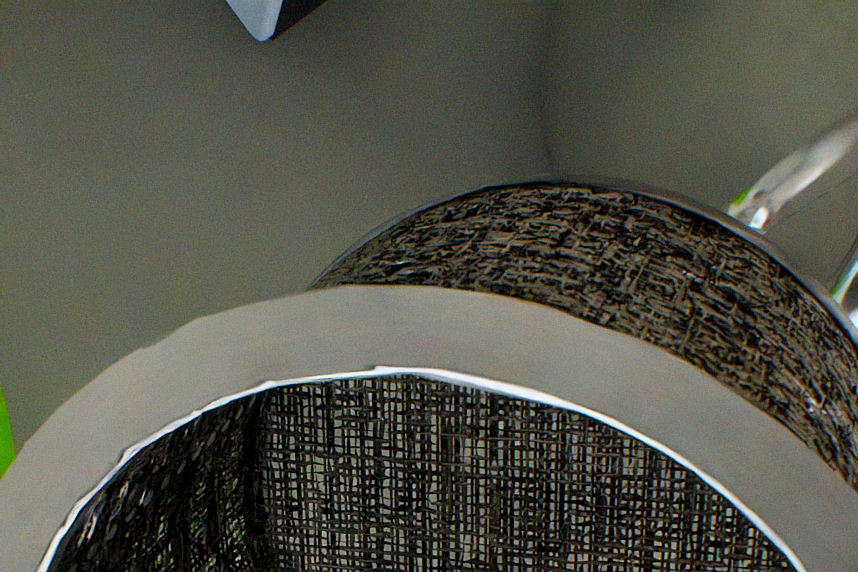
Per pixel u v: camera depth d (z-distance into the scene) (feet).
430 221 0.485
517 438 0.540
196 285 1.026
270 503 0.581
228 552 0.564
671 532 0.536
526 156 1.051
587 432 0.531
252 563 0.583
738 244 0.485
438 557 0.567
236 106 1.032
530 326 0.331
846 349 0.483
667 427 0.330
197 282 1.027
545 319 0.329
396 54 1.043
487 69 1.049
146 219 1.024
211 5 1.032
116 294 1.021
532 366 0.334
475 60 1.049
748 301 0.444
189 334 0.356
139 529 0.482
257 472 0.578
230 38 1.032
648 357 0.325
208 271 1.027
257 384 0.356
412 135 1.043
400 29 1.044
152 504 0.484
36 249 1.016
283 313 0.347
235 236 1.030
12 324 1.014
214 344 0.355
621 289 0.409
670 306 0.408
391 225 0.523
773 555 0.528
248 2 0.979
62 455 0.380
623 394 0.330
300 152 1.035
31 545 0.393
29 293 1.015
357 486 0.566
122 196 1.023
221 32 1.032
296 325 0.347
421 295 0.335
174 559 0.520
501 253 0.428
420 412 0.548
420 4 1.046
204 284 1.027
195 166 1.028
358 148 1.039
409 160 1.043
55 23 1.021
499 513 0.553
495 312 0.332
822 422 0.408
